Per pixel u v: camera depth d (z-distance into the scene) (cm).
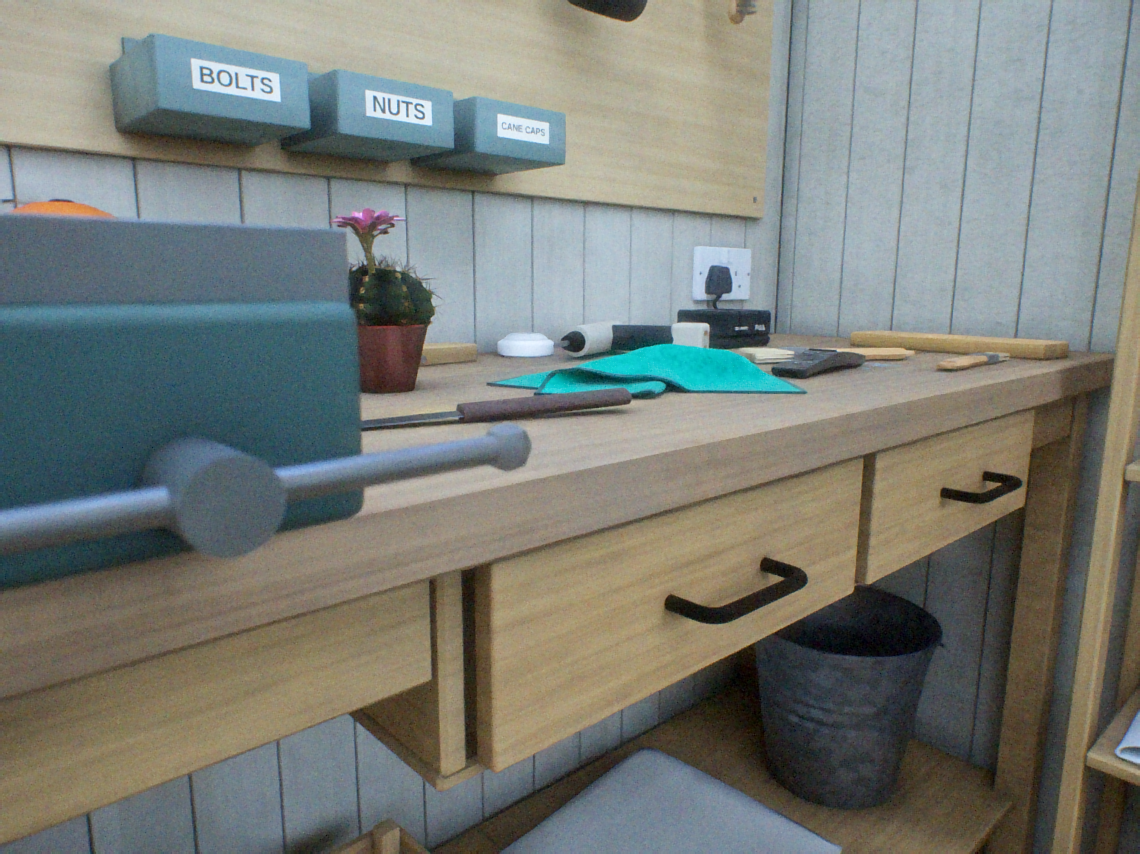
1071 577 114.7
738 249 134.2
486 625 39.6
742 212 133.0
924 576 130.9
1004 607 122.1
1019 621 113.9
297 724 35.2
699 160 123.8
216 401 20.2
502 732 40.6
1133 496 107.8
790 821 106.4
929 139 122.1
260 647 33.6
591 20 105.4
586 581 43.2
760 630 56.0
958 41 117.4
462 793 110.5
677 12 116.0
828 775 113.7
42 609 24.9
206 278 20.4
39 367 17.5
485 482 36.4
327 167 84.0
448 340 98.6
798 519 57.4
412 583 34.3
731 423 51.7
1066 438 106.7
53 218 18.0
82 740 29.4
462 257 98.3
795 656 110.7
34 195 68.2
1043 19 109.0
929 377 77.9
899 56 123.9
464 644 43.2
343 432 22.7
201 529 17.5
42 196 68.6
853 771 112.7
